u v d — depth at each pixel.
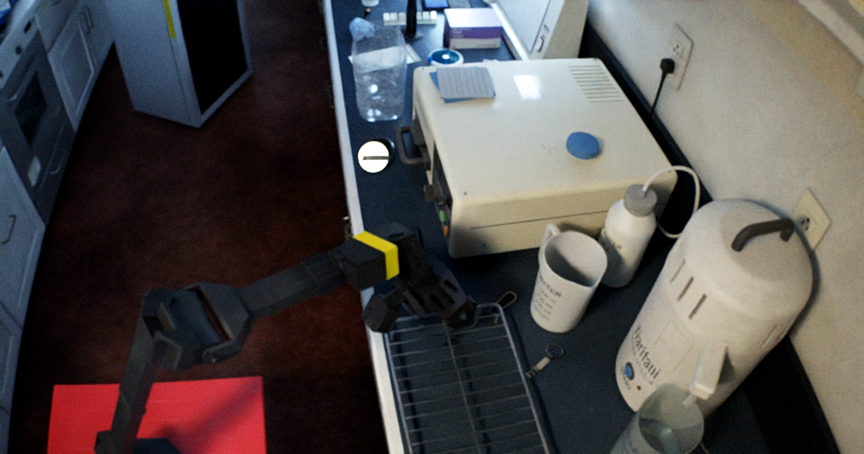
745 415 0.895
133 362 0.633
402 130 1.254
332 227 2.282
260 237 2.236
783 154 0.802
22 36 1.848
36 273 2.054
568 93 1.183
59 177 2.242
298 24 3.291
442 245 1.127
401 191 1.216
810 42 0.690
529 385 0.941
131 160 2.503
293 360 1.900
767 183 0.853
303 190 2.406
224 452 0.885
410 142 1.315
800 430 0.762
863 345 0.646
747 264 0.658
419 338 0.994
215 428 0.912
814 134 0.722
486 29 1.545
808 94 0.719
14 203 1.798
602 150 1.070
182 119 2.632
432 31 1.637
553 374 0.955
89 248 2.157
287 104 2.779
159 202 2.337
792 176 0.787
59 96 2.260
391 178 1.239
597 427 0.890
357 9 1.716
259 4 3.469
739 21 0.847
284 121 2.694
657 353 0.798
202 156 2.527
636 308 1.045
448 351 0.979
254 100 2.798
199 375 1.836
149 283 2.065
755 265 0.657
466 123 1.102
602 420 0.899
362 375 1.878
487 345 0.989
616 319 1.028
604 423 0.895
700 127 1.028
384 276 0.771
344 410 1.793
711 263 0.675
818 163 0.722
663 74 1.085
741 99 0.888
